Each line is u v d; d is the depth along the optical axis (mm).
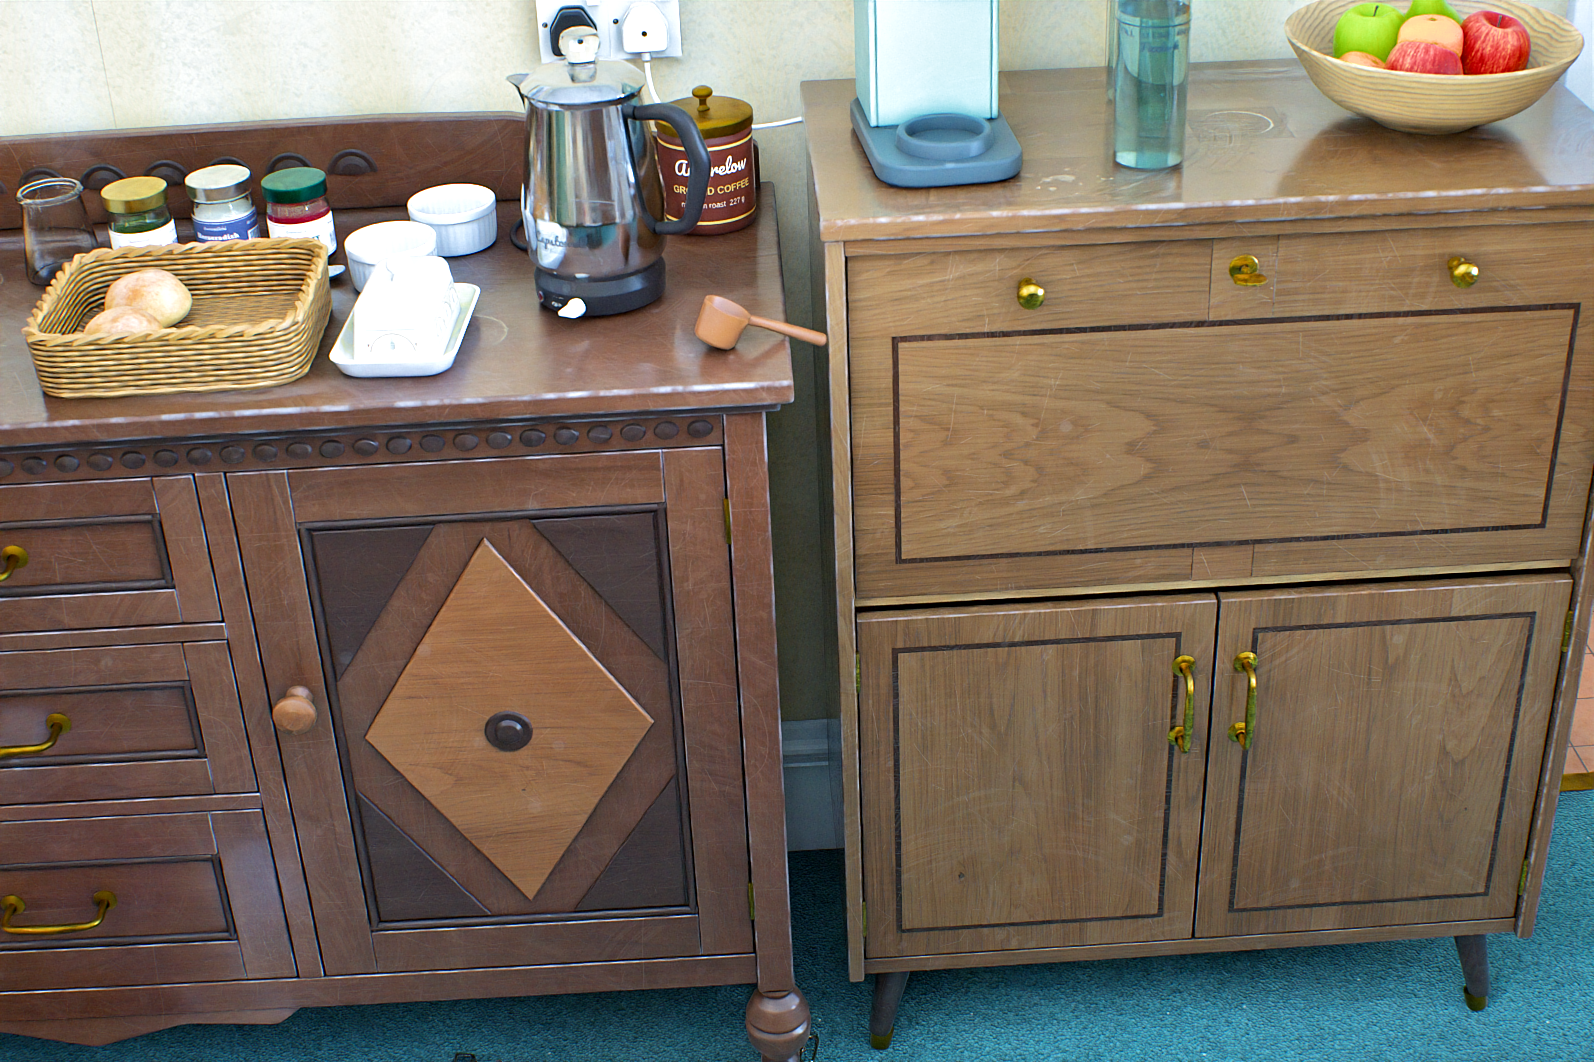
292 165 2213
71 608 1959
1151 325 1956
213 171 2114
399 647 2004
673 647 2010
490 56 2216
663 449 1903
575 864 2144
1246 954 2531
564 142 1888
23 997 2194
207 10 2177
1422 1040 2393
